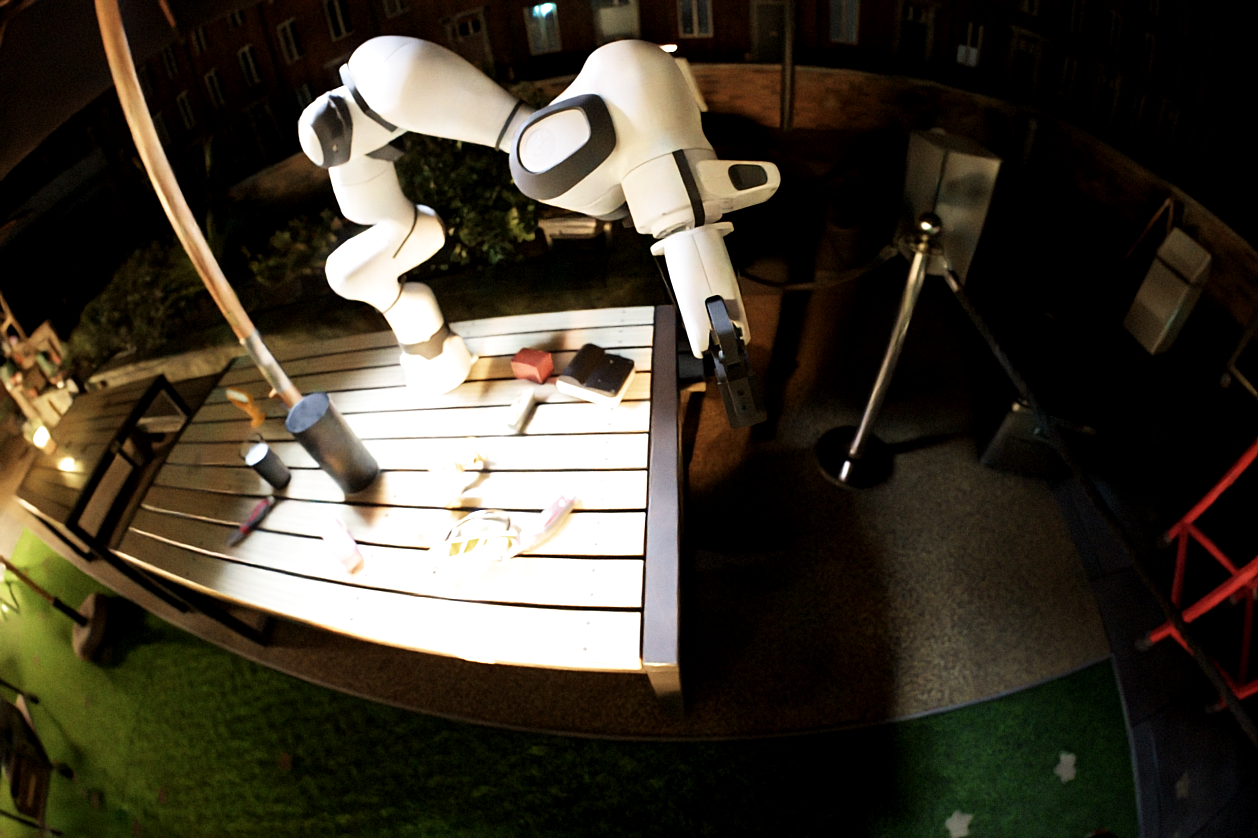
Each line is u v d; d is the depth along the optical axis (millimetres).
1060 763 782
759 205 3341
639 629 607
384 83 368
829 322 2242
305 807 891
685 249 341
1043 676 983
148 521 784
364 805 932
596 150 335
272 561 706
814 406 1861
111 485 1938
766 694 1141
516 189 1447
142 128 337
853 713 1063
